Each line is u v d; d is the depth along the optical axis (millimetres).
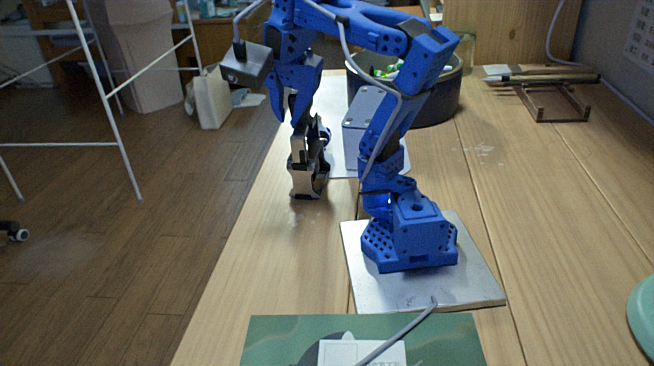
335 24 410
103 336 1378
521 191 602
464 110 833
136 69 2730
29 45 3434
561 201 577
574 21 1002
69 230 1860
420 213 442
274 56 483
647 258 485
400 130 483
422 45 373
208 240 1739
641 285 422
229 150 2368
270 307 461
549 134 731
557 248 504
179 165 2267
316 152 606
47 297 1538
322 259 516
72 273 1633
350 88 814
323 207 603
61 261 1695
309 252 528
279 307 460
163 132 2620
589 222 538
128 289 1543
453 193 609
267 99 2944
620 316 421
